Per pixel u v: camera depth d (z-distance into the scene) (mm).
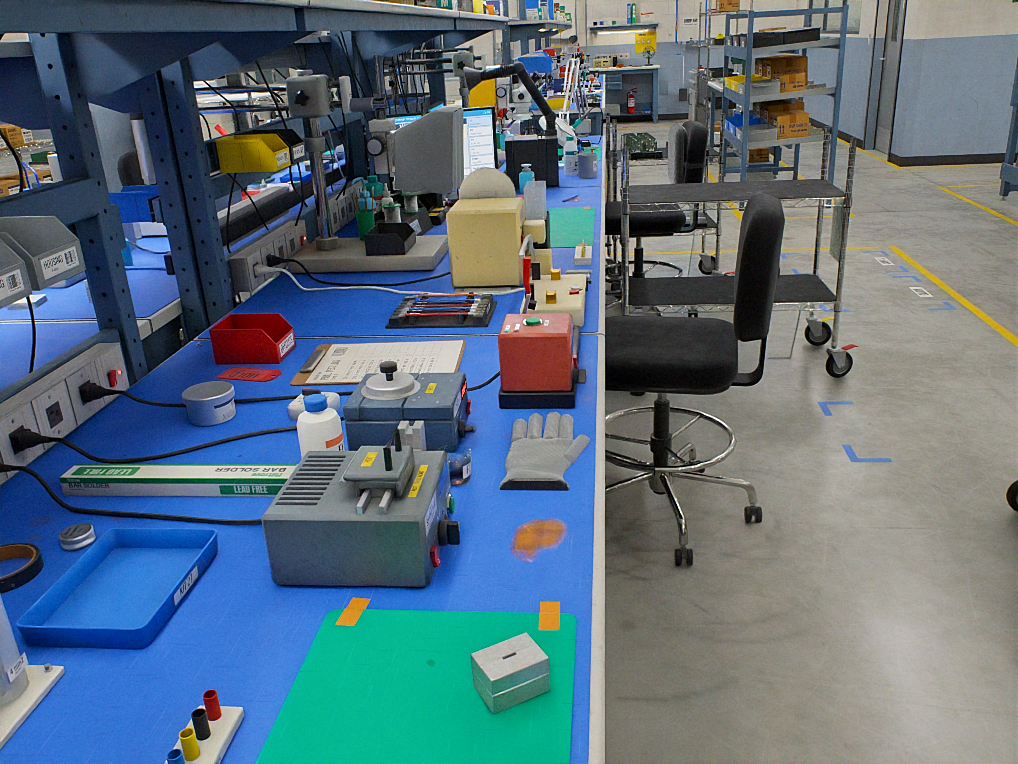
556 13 9555
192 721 780
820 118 12119
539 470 1243
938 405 3462
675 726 1949
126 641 923
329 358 1746
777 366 3939
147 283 2244
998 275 5096
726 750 1878
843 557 2524
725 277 4068
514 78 4290
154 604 996
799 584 2415
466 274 2157
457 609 965
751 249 2218
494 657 824
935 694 2000
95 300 1638
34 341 1487
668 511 2813
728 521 2738
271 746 787
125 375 1599
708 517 2766
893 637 2190
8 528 1183
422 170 2333
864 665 2101
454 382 1373
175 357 1811
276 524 982
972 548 2533
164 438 1433
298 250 2501
